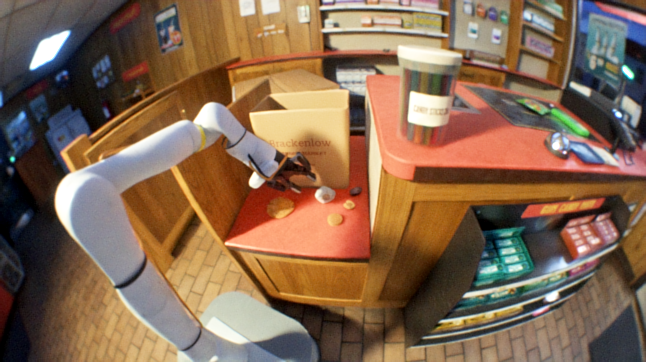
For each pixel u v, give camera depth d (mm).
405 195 398
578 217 367
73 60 1872
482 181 353
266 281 769
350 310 931
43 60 956
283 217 650
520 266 344
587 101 443
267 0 1649
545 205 358
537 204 361
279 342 594
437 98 293
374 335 813
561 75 1288
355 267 611
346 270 629
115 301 847
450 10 1362
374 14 1652
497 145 355
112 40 1794
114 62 2036
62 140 2054
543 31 1106
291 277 717
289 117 590
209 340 353
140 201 924
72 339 461
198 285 1047
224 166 597
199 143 371
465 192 375
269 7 1698
